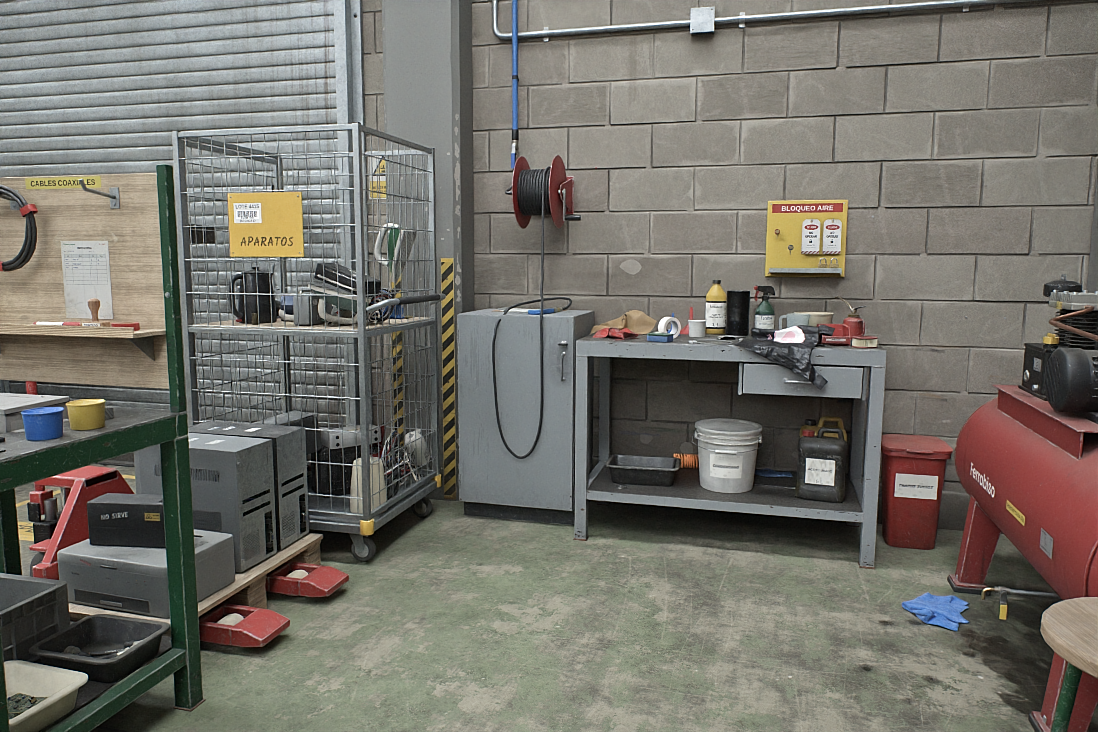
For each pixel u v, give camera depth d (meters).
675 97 3.607
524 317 3.453
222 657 2.369
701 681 2.244
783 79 3.476
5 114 4.521
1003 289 3.350
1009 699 2.157
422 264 3.806
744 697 2.162
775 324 3.612
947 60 3.302
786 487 3.369
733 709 2.104
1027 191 3.283
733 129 3.557
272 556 2.790
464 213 3.798
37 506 2.801
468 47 3.769
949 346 3.437
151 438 1.916
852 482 3.483
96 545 2.447
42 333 1.956
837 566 3.094
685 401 3.765
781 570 3.052
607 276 3.796
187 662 2.072
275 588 2.757
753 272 3.609
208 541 2.485
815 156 3.481
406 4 3.668
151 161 4.311
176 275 1.979
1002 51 3.244
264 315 3.217
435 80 3.676
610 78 3.674
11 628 1.925
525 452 3.529
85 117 4.379
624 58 3.646
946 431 3.480
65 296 2.059
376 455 3.505
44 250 2.060
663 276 3.720
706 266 3.661
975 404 3.435
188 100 4.198
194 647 2.093
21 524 3.547
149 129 4.281
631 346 3.213
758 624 2.597
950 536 3.437
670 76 3.602
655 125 3.644
